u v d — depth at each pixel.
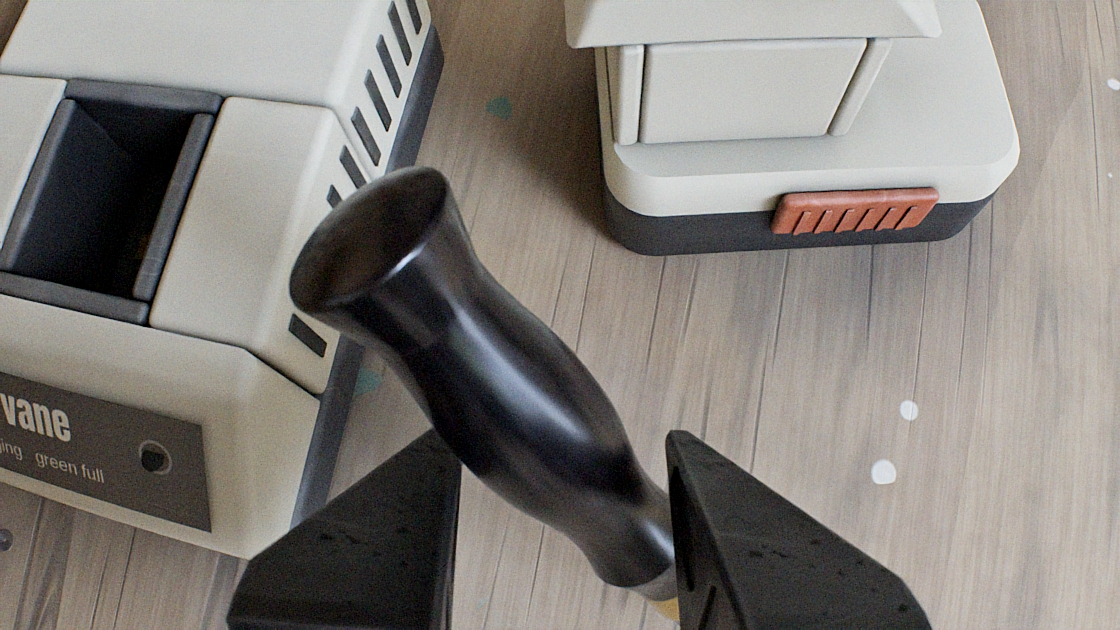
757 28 0.173
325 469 0.235
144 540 0.248
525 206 0.275
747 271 0.265
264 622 0.098
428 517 0.124
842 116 0.209
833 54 0.182
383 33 0.222
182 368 0.182
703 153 0.221
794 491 0.245
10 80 0.210
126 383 0.184
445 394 0.122
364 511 0.124
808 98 0.200
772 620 0.105
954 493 0.242
